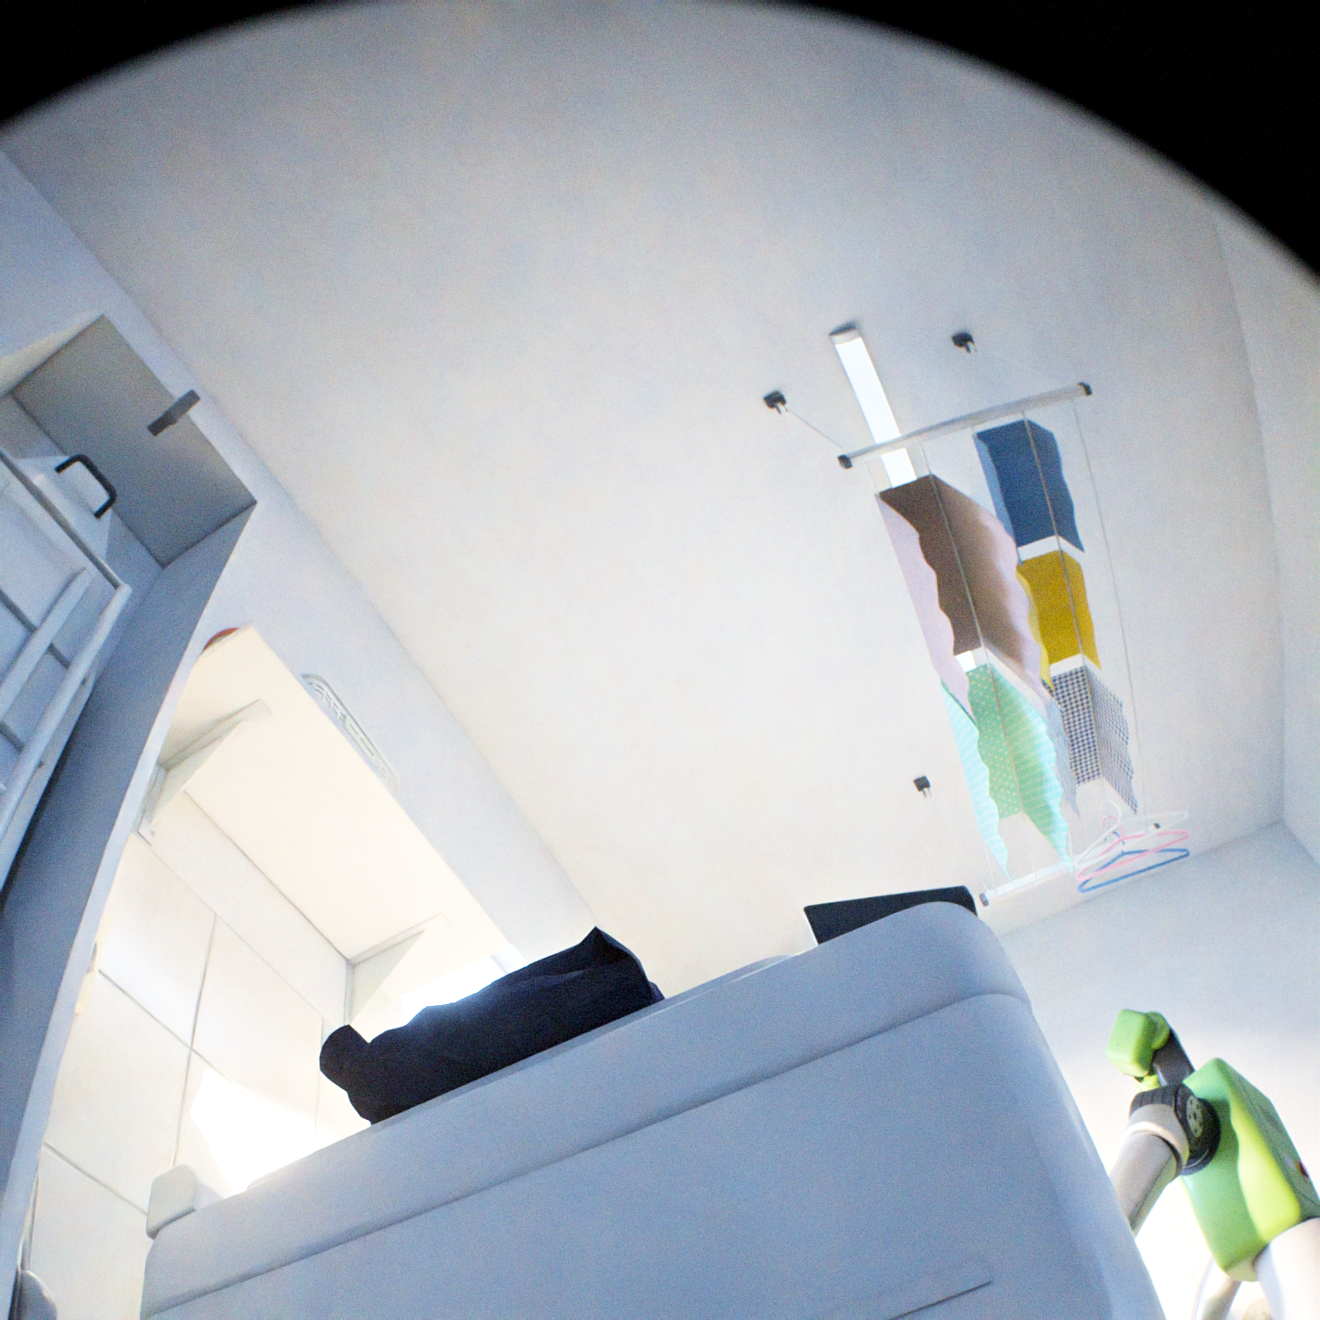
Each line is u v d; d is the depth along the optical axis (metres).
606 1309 0.451
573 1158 0.506
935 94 1.063
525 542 1.950
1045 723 1.589
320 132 1.135
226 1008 1.020
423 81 1.069
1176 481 1.784
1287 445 1.547
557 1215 0.492
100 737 0.807
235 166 1.162
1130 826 2.699
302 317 1.469
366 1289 0.524
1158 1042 1.541
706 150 1.231
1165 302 1.390
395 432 1.710
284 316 1.460
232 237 1.293
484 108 1.135
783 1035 0.481
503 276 1.453
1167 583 2.028
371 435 1.708
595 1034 0.589
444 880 1.245
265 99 1.047
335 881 1.224
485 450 1.767
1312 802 2.403
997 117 1.084
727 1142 0.467
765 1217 0.437
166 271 1.322
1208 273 1.293
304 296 1.432
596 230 1.381
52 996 0.549
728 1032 0.498
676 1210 0.461
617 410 1.716
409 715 1.976
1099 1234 0.361
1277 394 1.445
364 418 1.674
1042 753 1.694
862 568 2.040
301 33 0.930
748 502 1.903
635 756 2.431
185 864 1.045
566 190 1.303
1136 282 1.364
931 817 2.648
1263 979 2.483
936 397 1.682
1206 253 1.249
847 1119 0.443
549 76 1.082
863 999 0.469
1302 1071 2.290
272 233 1.304
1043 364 1.584
